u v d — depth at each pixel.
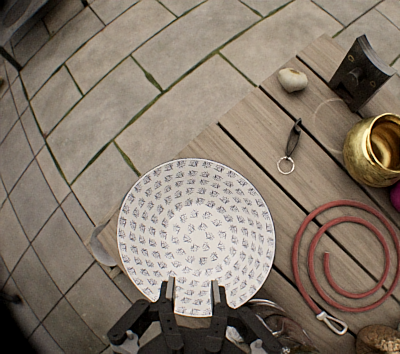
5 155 0.954
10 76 1.054
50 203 0.946
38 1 0.937
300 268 0.405
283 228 0.418
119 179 1.014
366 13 1.348
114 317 0.870
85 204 0.971
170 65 1.150
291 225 0.420
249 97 0.462
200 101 1.124
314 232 0.420
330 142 0.457
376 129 0.451
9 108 1.013
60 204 0.957
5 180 0.926
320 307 0.412
